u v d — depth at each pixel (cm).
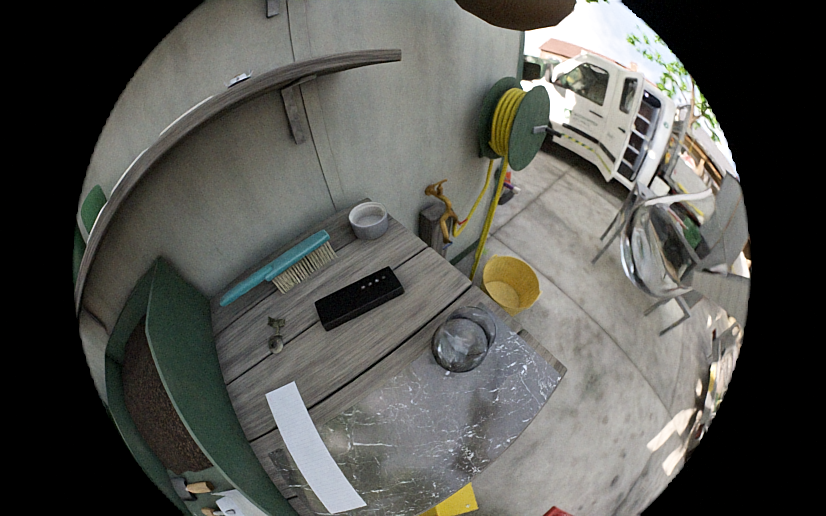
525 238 162.2
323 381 29.0
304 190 45.2
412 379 29.4
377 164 54.8
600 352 98.2
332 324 33.7
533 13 11.2
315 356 31.6
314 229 50.3
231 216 34.8
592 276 135.9
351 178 52.4
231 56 12.1
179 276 27.5
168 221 22.0
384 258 43.8
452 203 94.5
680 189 92.0
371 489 18.0
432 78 43.3
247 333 33.3
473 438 23.1
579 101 168.4
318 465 19.8
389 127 48.4
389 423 25.2
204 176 24.8
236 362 29.3
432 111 52.4
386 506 15.9
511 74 56.4
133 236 14.3
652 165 124.5
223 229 34.8
